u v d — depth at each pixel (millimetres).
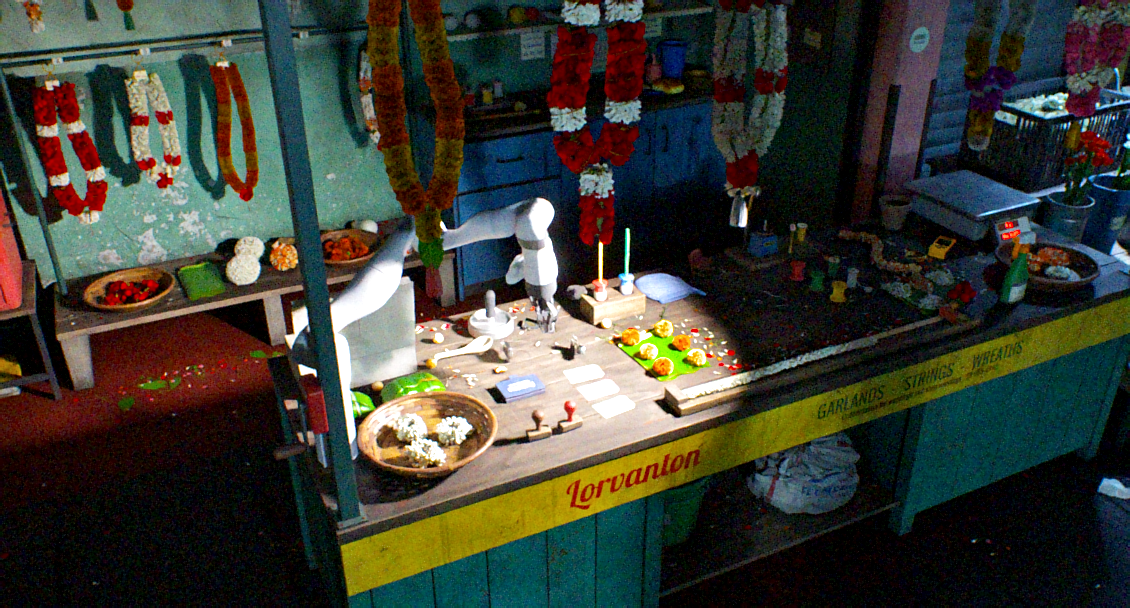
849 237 3291
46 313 4014
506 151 4172
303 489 2705
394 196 4548
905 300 2908
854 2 3878
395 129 1662
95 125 3837
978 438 3010
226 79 3773
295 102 1619
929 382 2726
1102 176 3643
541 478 2210
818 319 2811
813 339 2711
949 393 2794
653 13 4481
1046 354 2935
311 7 4012
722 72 1965
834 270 3033
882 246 3217
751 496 3018
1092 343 3026
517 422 2364
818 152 4280
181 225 4160
